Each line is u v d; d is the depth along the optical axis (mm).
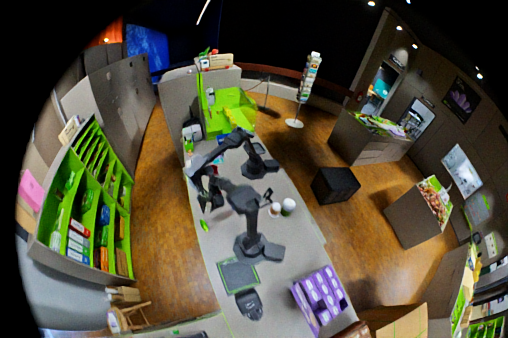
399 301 1822
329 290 739
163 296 1417
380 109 4233
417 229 1901
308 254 931
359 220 2335
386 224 2424
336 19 1581
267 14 2564
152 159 2219
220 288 765
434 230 1589
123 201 1661
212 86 1176
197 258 1698
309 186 2445
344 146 2814
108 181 1204
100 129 860
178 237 1756
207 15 2946
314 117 3680
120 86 1005
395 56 1766
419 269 2146
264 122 3117
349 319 784
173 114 1247
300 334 718
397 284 1948
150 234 1688
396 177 3221
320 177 2123
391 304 1788
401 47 1342
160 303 1371
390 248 2217
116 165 1449
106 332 909
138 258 1520
